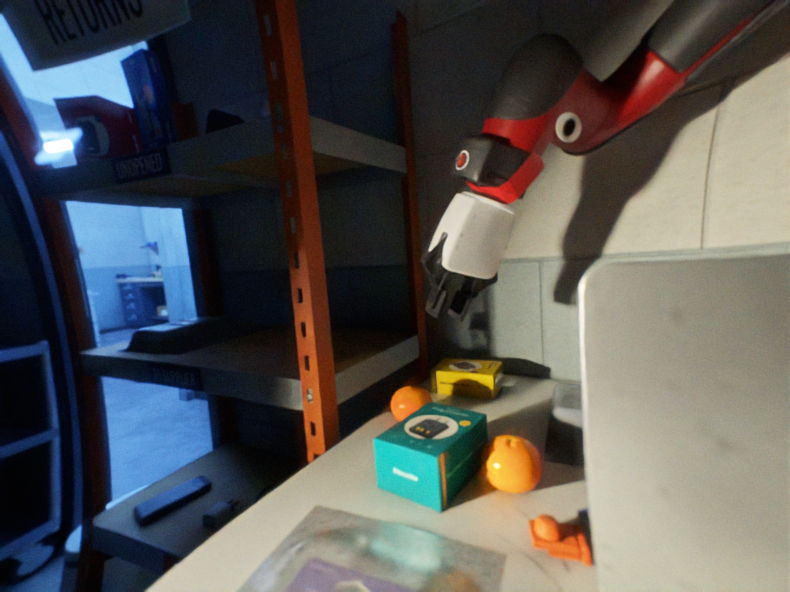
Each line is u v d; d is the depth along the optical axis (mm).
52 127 5090
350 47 899
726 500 257
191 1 1119
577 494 436
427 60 814
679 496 265
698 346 248
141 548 910
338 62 920
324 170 917
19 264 1842
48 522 1836
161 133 782
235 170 859
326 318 606
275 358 760
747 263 235
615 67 663
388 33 849
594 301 266
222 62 1102
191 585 370
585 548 351
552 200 731
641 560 280
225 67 1100
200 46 1133
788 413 240
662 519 270
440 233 553
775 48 596
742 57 606
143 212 7782
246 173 896
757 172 606
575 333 743
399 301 926
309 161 578
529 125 493
